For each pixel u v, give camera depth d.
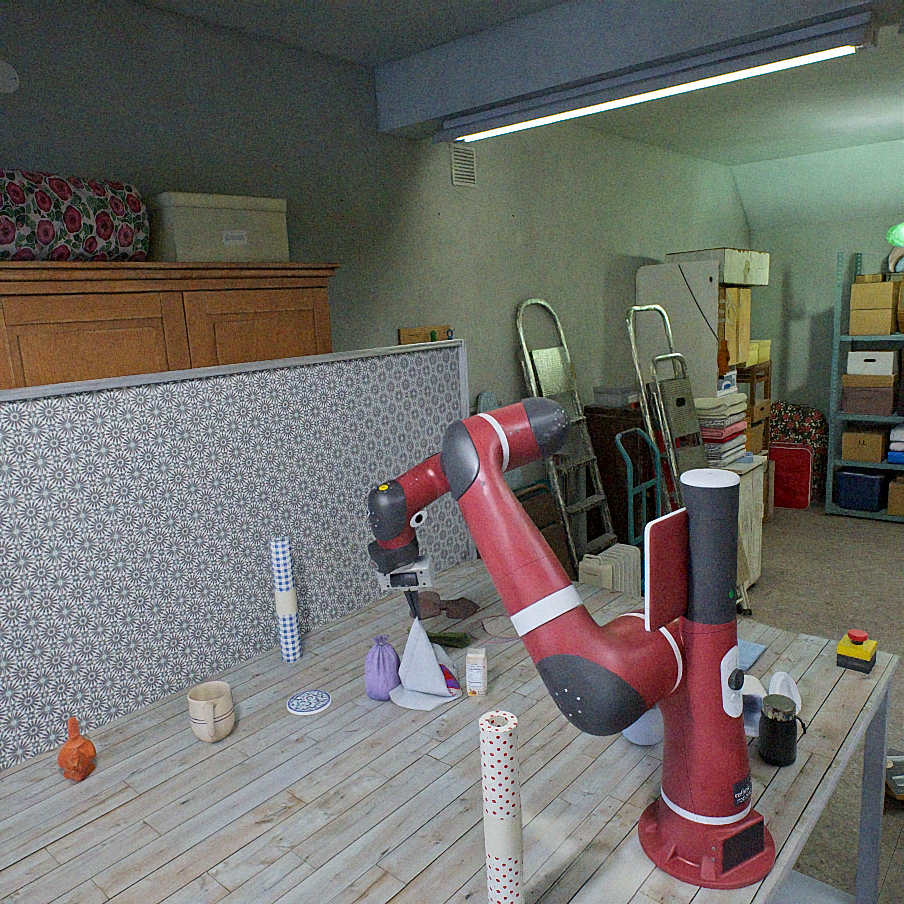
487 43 2.708
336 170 2.963
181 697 1.761
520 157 3.887
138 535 1.680
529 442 1.194
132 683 1.701
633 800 1.316
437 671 1.676
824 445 6.176
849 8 1.995
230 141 2.594
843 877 2.294
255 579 1.930
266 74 2.681
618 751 1.459
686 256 4.830
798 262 6.349
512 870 1.024
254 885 1.169
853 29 2.017
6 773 1.499
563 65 2.536
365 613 2.185
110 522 1.629
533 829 1.258
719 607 1.091
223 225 2.162
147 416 1.672
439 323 3.512
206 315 2.013
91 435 1.582
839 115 4.429
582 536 4.730
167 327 1.931
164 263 1.876
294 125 2.792
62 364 1.742
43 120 2.134
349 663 1.883
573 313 4.418
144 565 1.698
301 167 2.833
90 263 1.738
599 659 1.042
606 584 3.308
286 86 2.751
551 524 4.106
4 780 1.476
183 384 1.731
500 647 1.924
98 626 1.630
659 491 3.876
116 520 1.639
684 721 1.145
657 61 2.361
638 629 1.117
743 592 4.141
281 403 1.943
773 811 1.269
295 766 1.469
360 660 1.896
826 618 4.065
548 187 4.107
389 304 3.251
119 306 1.831
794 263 6.370
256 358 2.149
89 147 2.237
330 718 1.635
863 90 3.875
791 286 6.419
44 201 1.802
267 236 2.268
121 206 1.964
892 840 2.433
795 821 1.243
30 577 1.515
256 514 1.915
